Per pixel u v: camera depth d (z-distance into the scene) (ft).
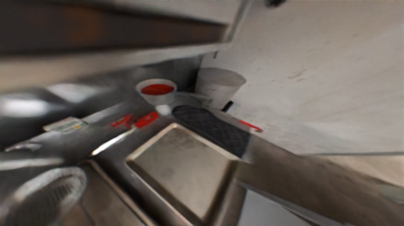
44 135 0.999
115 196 0.732
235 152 1.063
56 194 0.704
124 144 1.029
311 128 2.754
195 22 0.647
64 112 1.217
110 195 0.733
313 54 1.678
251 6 1.635
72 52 0.216
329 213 2.720
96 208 0.678
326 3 1.280
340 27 1.356
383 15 1.154
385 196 3.198
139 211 0.687
